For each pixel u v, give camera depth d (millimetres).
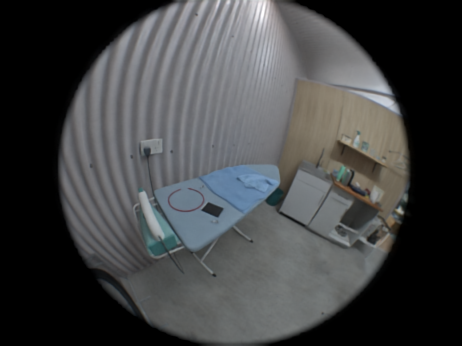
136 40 143
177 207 430
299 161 1858
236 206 512
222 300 536
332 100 1185
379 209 578
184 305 414
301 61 1426
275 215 1738
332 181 1173
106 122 234
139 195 269
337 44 600
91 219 236
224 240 1193
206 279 711
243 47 532
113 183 339
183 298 472
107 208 326
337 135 1299
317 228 1290
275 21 518
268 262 965
